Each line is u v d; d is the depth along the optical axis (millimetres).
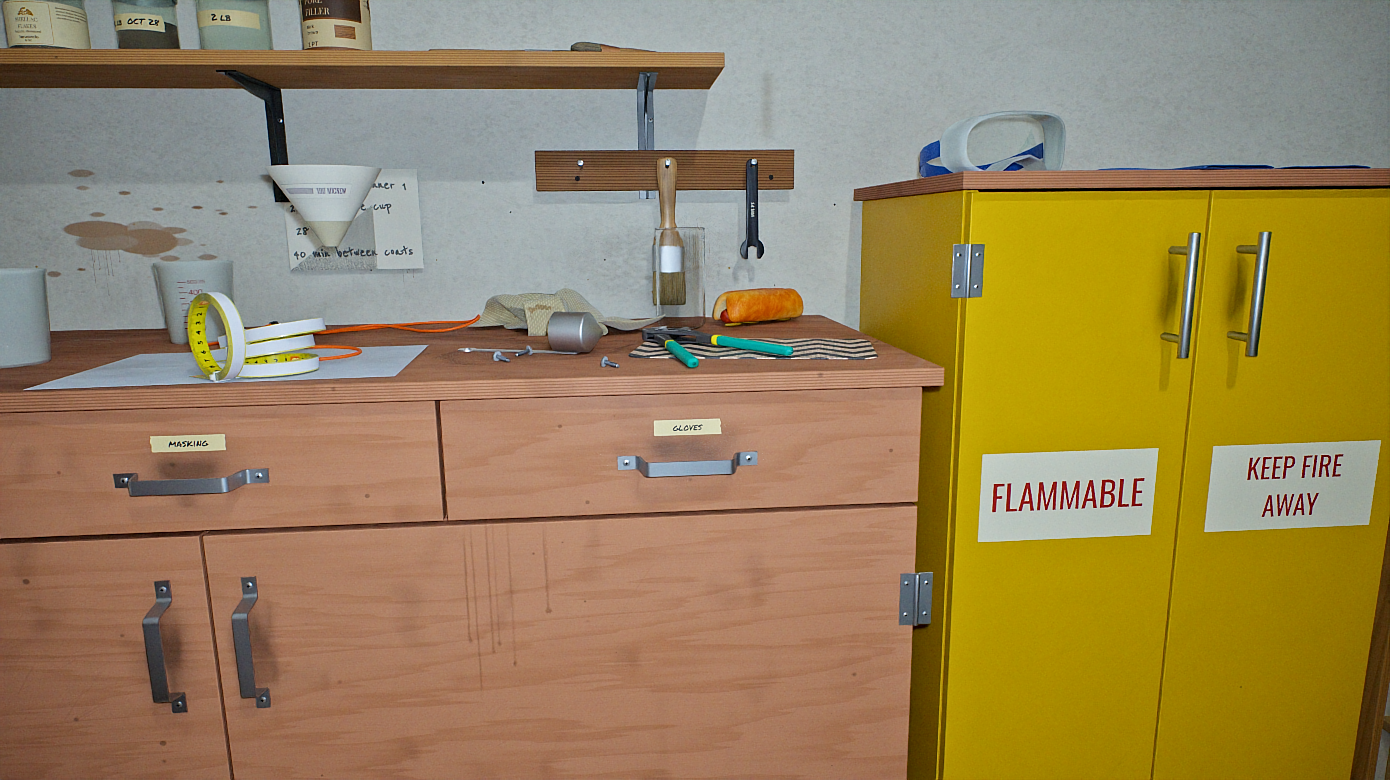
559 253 1370
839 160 1382
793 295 1302
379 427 854
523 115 1326
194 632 877
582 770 947
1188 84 1410
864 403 895
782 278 1410
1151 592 1081
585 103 1331
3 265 1300
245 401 823
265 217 1320
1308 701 1133
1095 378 1019
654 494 893
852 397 893
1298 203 1001
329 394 829
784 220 1393
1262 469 1061
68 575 855
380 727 915
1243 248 992
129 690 883
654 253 1333
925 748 1165
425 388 836
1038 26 1370
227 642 883
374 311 1362
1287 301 1023
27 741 883
